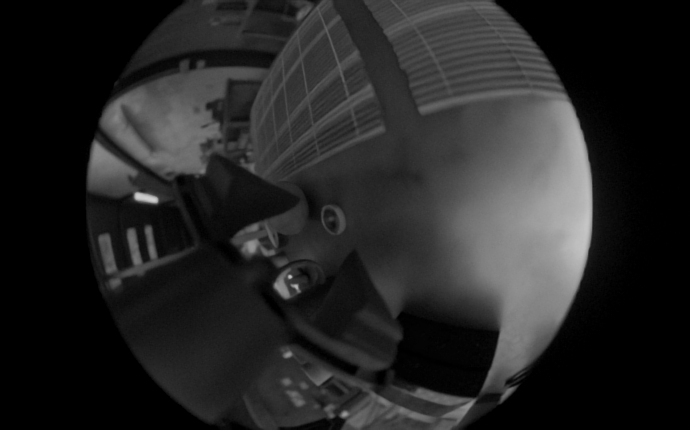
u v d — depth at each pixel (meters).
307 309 0.136
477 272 0.066
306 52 0.134
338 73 0.111
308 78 0.142
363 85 0.098
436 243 0.088
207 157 2.600
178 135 1.618
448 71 0.051
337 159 0.142
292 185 0.178
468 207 0.069
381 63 0.082
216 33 0.446
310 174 0.182
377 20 0.062
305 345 0.052
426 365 0.054
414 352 0.069
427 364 0.055
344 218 0.150
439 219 0.084
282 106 0.205
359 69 0.095
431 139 0.077
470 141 0.060
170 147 1.757
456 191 0.073
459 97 0.054
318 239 0.200
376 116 0.099
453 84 0.054
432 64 0.057
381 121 0.098
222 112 1.342
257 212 0.100
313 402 2.126
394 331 0.052
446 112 0.065
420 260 0.099
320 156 0.155
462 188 0.070
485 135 0.052
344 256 0.166
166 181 3.029
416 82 0.069
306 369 0.140
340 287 0.092
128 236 1.907
